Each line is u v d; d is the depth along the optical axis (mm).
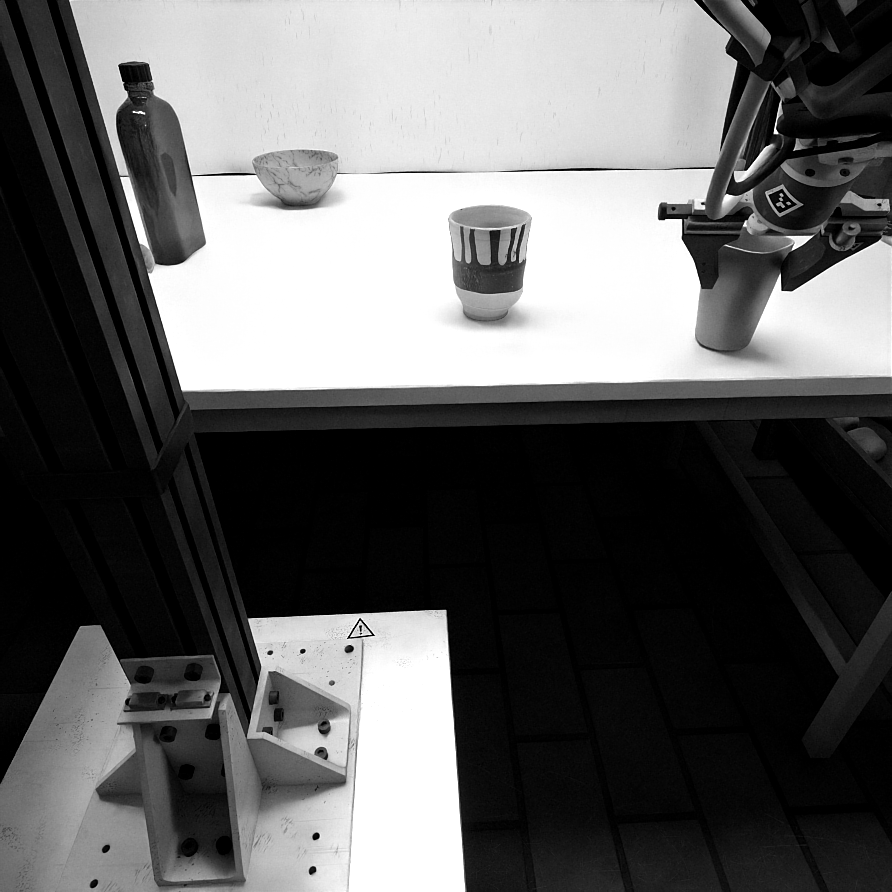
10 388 280
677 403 583
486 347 608
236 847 429
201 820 466
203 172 1170
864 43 242
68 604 1252
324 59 1073
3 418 287
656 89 1111
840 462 1302
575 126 1154
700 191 1059
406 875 451
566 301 695
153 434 323
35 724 544
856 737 1023
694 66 1095
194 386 552
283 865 447
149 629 377
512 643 1172
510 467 1599
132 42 1043
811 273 519
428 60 1080
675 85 1107
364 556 1353
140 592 358
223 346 613
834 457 1320
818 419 1370
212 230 904
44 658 1151
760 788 959
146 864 448
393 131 1142
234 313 674
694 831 911
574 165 1194
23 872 453
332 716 530
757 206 453
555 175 1153
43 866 456
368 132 1134
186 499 353
